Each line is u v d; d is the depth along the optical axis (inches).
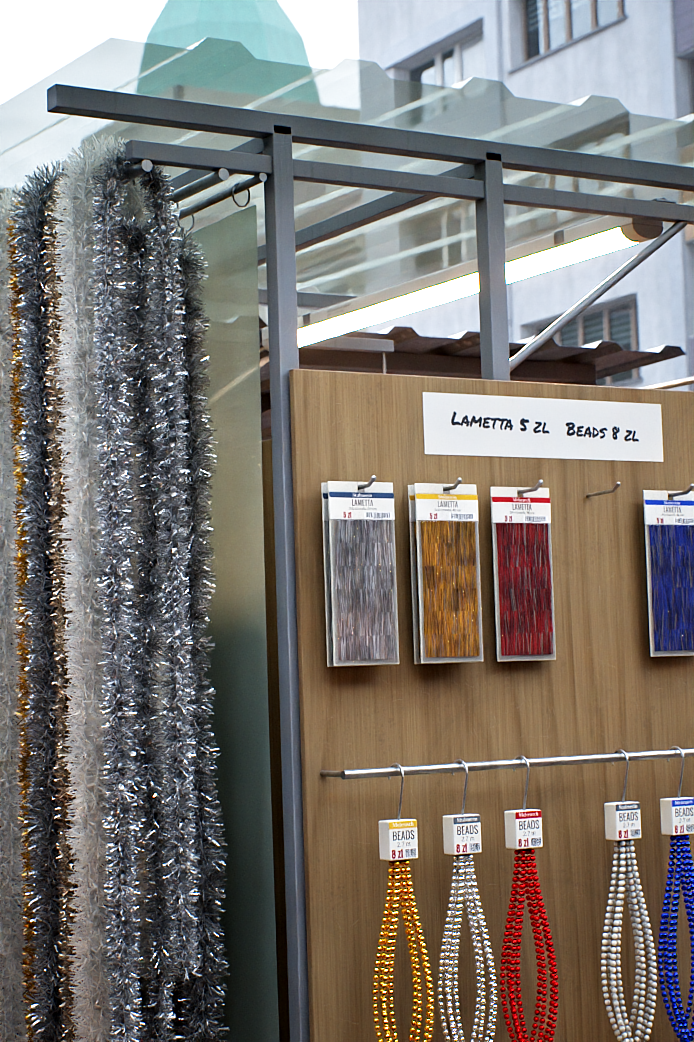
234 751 108.50
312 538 105.24
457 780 108.72
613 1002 109.60
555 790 112.03
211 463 111.19
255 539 106.59
